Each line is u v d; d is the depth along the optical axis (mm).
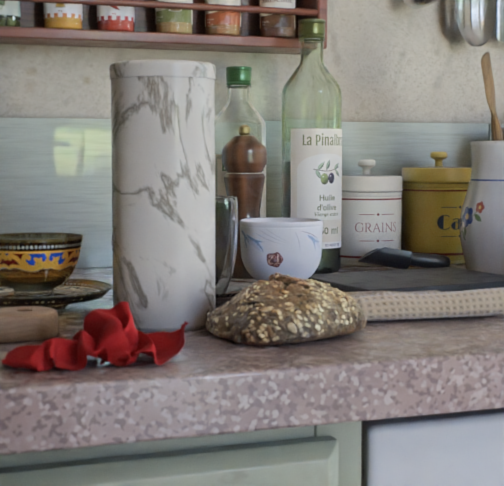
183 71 794
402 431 743
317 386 678
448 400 712
